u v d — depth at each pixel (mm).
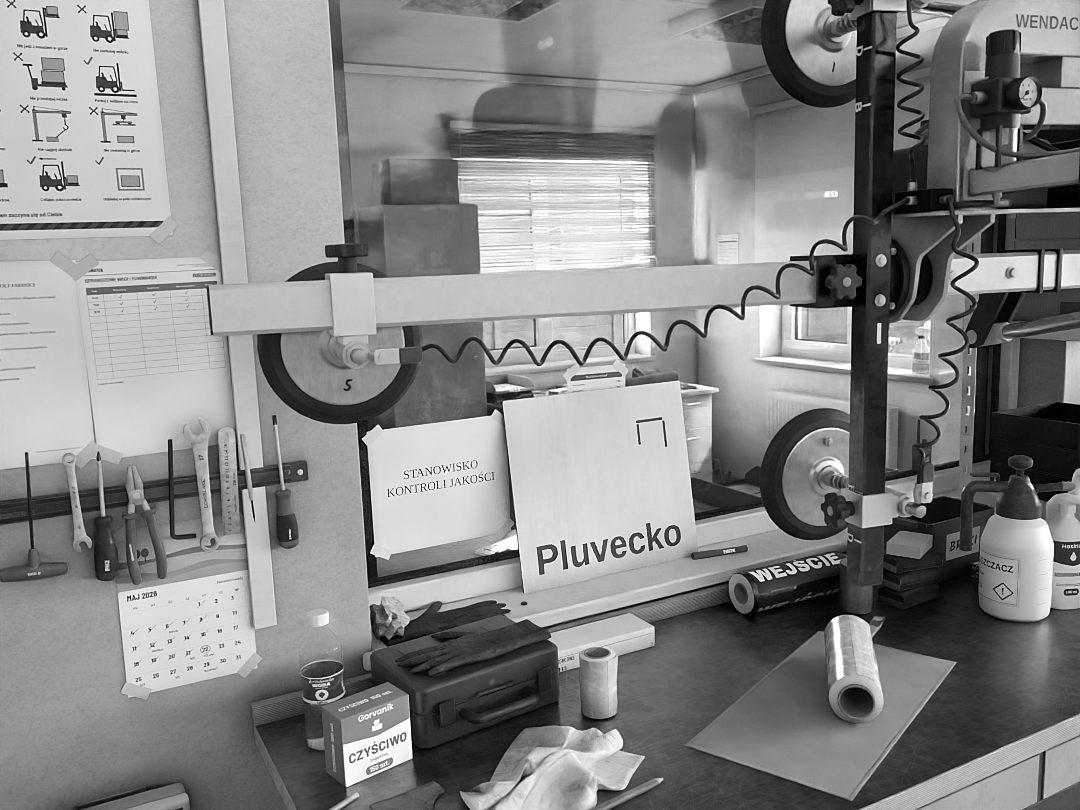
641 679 1654
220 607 1520
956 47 1227
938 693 1563
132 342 1408
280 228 1493
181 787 1476
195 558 1491
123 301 1395
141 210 1392
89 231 1362
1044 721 1460
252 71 1445
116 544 1431
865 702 1490
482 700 1488
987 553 1861
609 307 1247
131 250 1393
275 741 1484
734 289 1301
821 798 1277
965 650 1724
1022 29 1239
